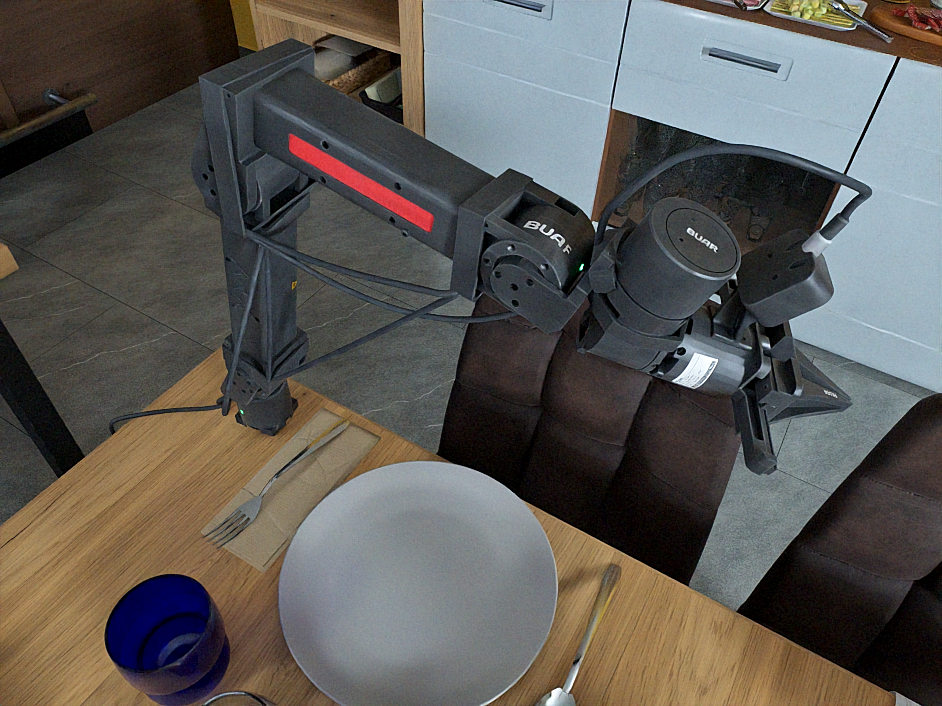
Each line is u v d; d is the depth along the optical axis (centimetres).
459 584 70.2
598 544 74.7
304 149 49.9
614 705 63.6
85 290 210.7
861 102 156.4
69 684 63.3
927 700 90.6
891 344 187.7
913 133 154.8
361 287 215.8
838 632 92.9
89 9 252.9
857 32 157.3
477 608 68.6
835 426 184.1
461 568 71.4
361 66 238.6
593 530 108.4
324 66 237.1
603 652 66.8
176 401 86.2
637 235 41.9
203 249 226.0
